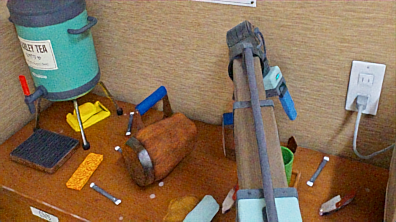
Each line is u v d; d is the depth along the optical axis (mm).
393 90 903
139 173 959
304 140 1079
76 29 1009
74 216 953
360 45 889
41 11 976
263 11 957
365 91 926
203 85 1155
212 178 1010
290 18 934
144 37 1176
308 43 942
